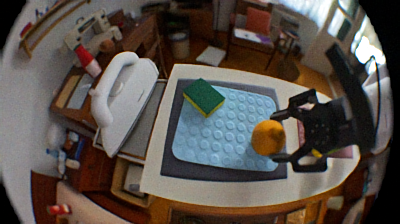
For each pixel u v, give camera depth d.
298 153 0.134
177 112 0.274
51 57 0.402
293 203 0.363
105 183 0.747
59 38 0.409
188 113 0.268
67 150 0.577
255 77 0.314
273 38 1.577
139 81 0.258
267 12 1.046
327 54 0.071
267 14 1.029
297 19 1.128
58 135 0.460
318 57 1.263
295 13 1.052
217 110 0.268
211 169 0.219
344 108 0.070
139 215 0.616
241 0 1.040
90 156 0.620
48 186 0.360
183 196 0.200
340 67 0.054
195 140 0.242
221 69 0.328
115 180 0.760
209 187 0.205
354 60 0.808
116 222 0.434
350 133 0.060
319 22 0.904
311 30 1.140
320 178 0.176
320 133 0.107
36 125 0.357
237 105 0.272
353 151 0.170
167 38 1.872
